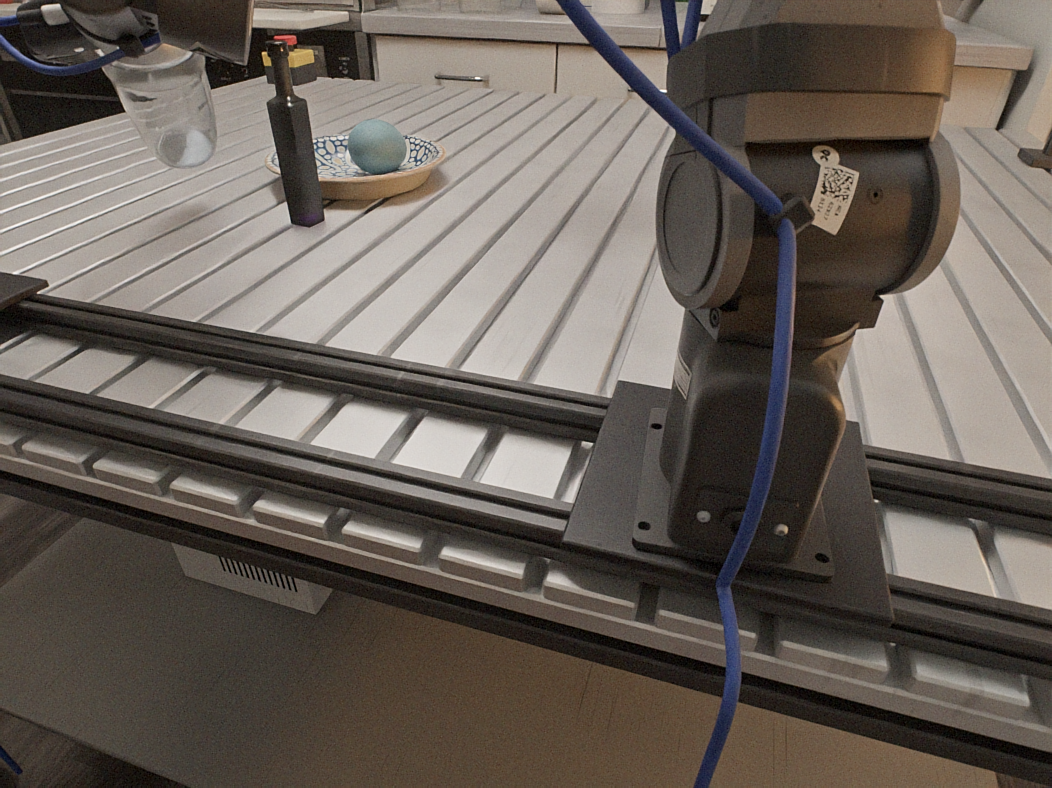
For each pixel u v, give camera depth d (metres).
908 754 0.786
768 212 0.193
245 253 0.583
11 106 1.887
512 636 0.329
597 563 0.284
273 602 0.957
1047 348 0.456
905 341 0.461
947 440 0.384
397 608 0.952
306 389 0.401
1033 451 0.361
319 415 0.381
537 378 0.415
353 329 0.464
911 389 0.410
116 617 0.931
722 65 0.193
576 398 0.363
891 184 0.206
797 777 0.764
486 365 0.427
